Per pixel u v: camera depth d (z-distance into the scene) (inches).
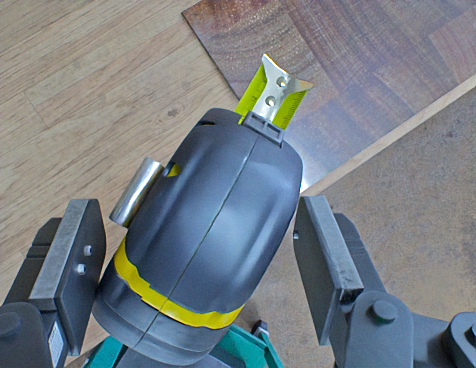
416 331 3.38
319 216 4.32
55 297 3.33
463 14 16.98
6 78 15.04
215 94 15.86
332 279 3.60
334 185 52.86
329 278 3.67
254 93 6.99
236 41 15.89
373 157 53.59
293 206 4.29
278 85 7.09
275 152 4.62
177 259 3.87
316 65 16.20
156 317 4.04
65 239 3.89
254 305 51.12
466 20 16.98
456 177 54.74
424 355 3.20
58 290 3.39
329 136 16.14
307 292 4.44
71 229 4.00
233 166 4.10
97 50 15.44
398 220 53.61
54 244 3.82
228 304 4.02
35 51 15.19
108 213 15.25
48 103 15.17
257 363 42.28
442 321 3.47
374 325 3.18
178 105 15.69
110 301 4.14
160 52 15.69
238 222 3.94
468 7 17.01
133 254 3.95
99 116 15.35
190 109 15.73
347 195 53.00
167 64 15.71
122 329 4.30
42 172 15.05
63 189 15.10
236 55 15.87
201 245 3.87
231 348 42.06
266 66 6.98
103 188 15.26
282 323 51.42
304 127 16.05
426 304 53.57
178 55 15.76
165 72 15.68
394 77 16.53
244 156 4.21
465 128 55.16
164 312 4.02
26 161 15.00
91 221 4.28
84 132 15.27
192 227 3.87
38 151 15.06
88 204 4.33
